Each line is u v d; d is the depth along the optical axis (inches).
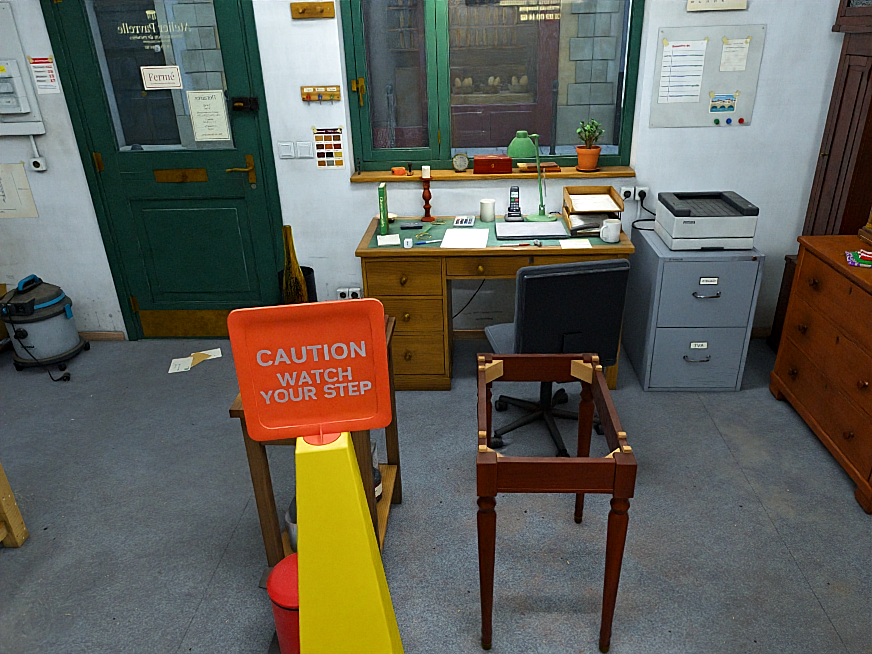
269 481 74.67
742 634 77.22
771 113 127.03
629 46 128.13
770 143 129.44
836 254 103.97
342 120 131.81
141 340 155.93
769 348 142.50
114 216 143.22
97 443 117.42
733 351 123.02
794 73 123.76
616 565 69.08
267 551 78.00
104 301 152.27
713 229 116.17
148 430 120.74
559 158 137.63
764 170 131.73
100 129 135.20
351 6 127.29
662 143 130.51
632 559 88.41
